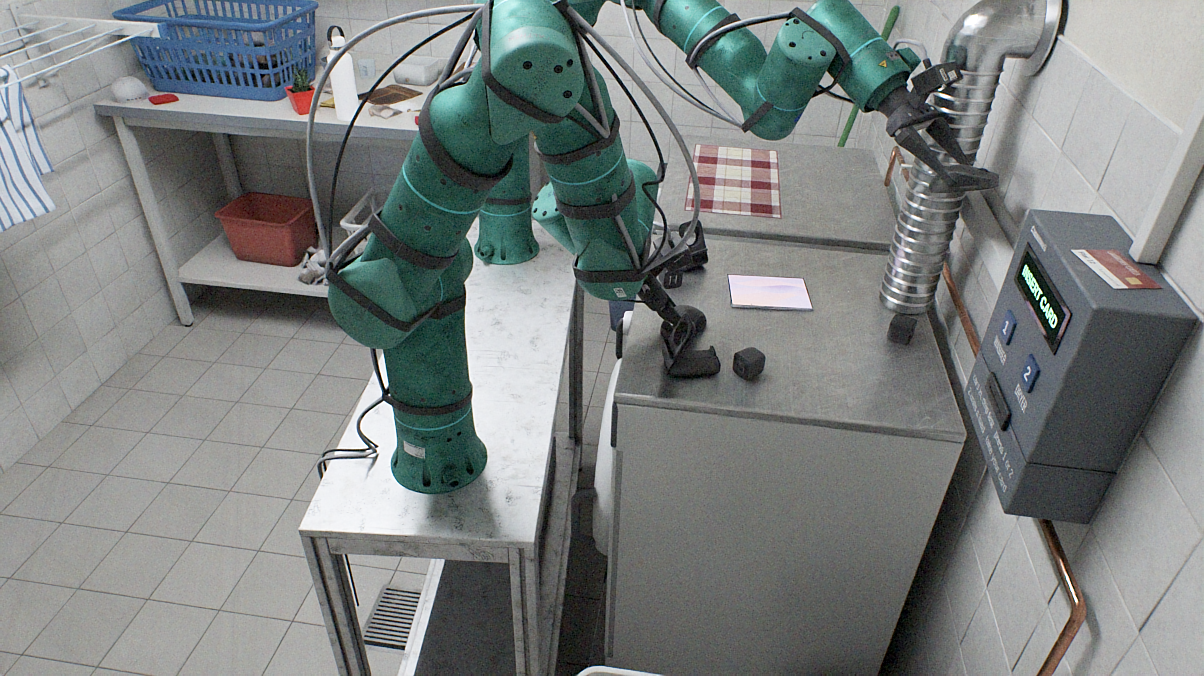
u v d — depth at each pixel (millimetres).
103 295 2826
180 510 2386
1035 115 1285
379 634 2055
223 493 2448
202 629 2055
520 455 1358
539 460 1350
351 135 2565
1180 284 847
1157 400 868
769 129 1434
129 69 2833
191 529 2327
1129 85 1011
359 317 1042
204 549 2268
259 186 3442
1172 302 819
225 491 2455
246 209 3230
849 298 1608
